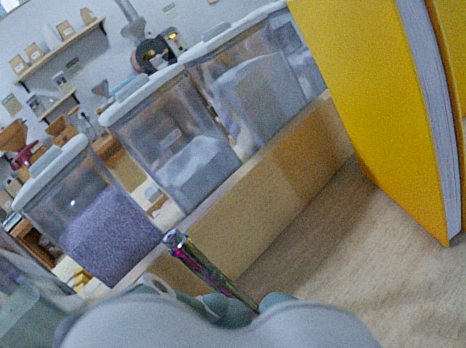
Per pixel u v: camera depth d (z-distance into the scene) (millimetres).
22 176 1717
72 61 2056
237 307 136
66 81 1967
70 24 1889
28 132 1948
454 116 161
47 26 1748
